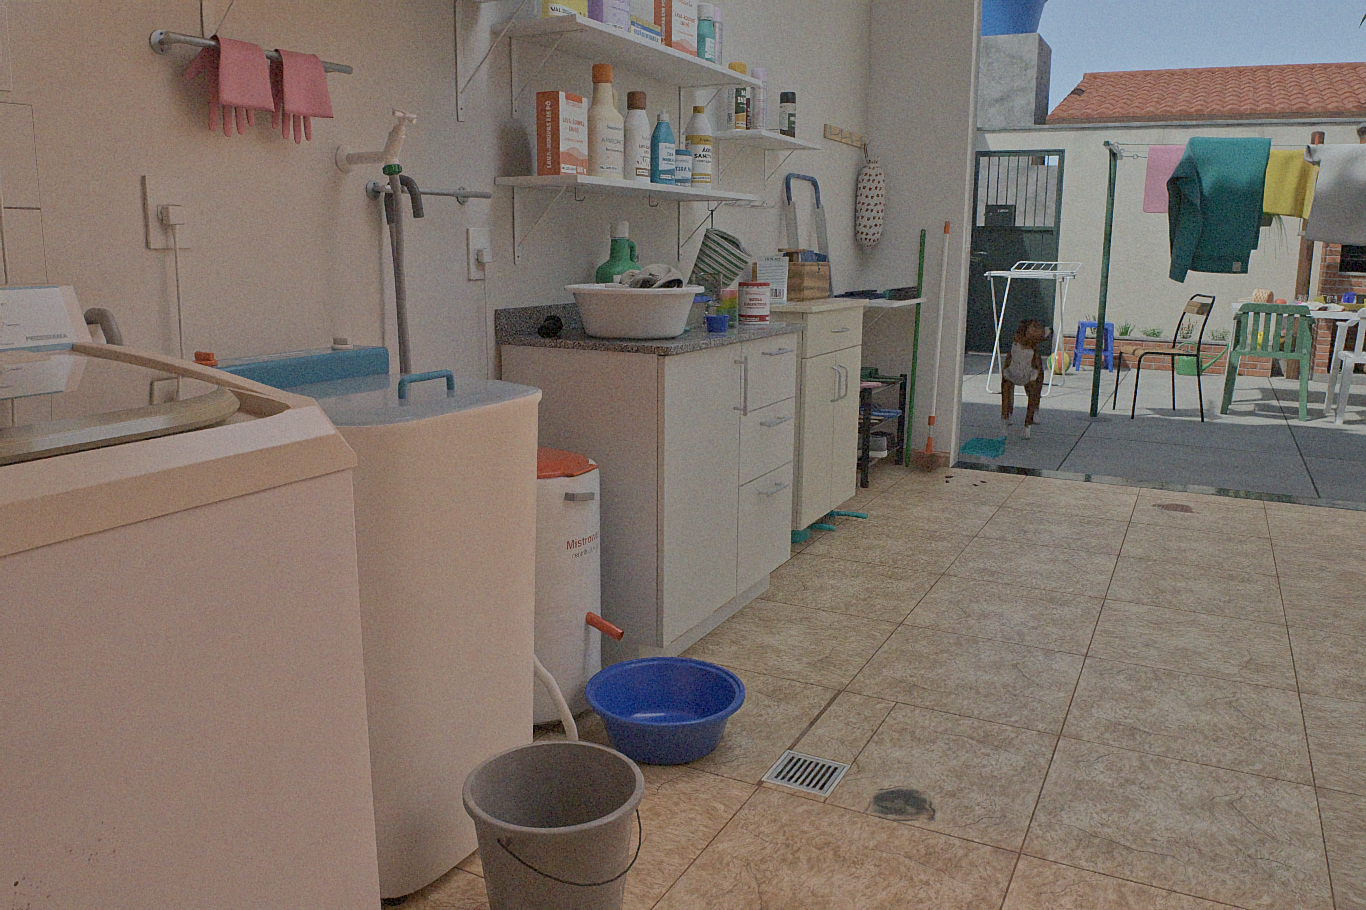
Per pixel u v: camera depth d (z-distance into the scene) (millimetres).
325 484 1210
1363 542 3875
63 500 917
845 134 4768
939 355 5121
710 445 2672
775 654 2797
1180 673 2667
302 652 1202
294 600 1184
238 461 1088
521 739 1918
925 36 4883
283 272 1994
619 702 2374
